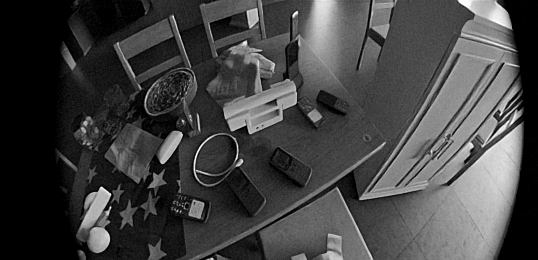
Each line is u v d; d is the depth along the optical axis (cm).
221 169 48.4
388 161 80.6
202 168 48.4
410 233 99.2
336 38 237.9
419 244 94.4
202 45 236.5
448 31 40.2
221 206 42.5
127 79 202.3
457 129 65.4
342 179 124.1
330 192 72.7
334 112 59.8
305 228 64.6
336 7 306.7
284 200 43.5
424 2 48.5
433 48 47.2
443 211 104.1
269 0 313.5
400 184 104.2
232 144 53.1
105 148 51.2
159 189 44.1
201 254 35.9
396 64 69.4
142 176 46.1
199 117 59.5
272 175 47.4
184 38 254.3
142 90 68.6
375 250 96.0
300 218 66.8
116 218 38.0
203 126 57.2
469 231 92.5
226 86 67.8
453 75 45.6
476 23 32.7
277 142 53.4
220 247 38.0
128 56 84.9
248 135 55.0
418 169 91.1
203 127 56.9
